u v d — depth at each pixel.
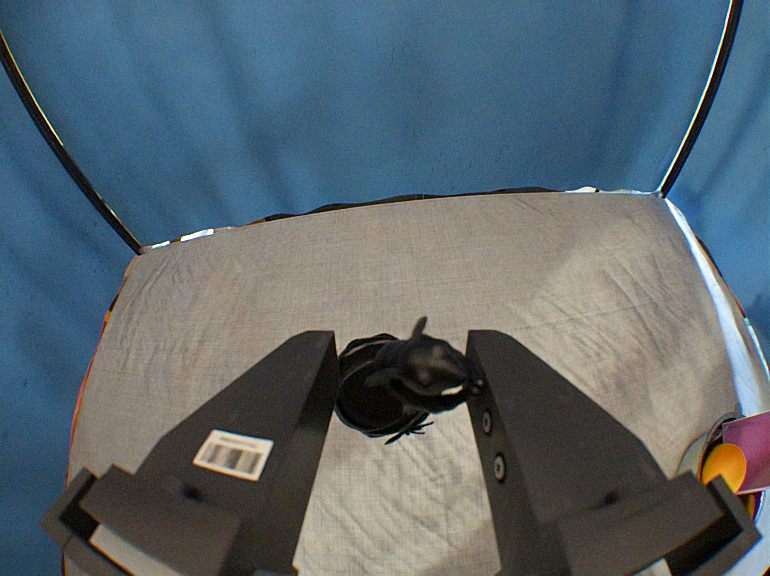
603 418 0.050
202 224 0.611
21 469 0.163
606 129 0.427
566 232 0.482
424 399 0.076
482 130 0.457
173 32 0.255
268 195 0.572
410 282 0.458
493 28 0.301
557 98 0.396
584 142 0.449
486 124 0.446
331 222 0.570
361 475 0.296
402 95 0.414
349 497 0.280
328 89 0.394
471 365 0.078
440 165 0.522
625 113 0.383
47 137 0.278
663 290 0.372
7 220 0.227
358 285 0.467
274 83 0.371
